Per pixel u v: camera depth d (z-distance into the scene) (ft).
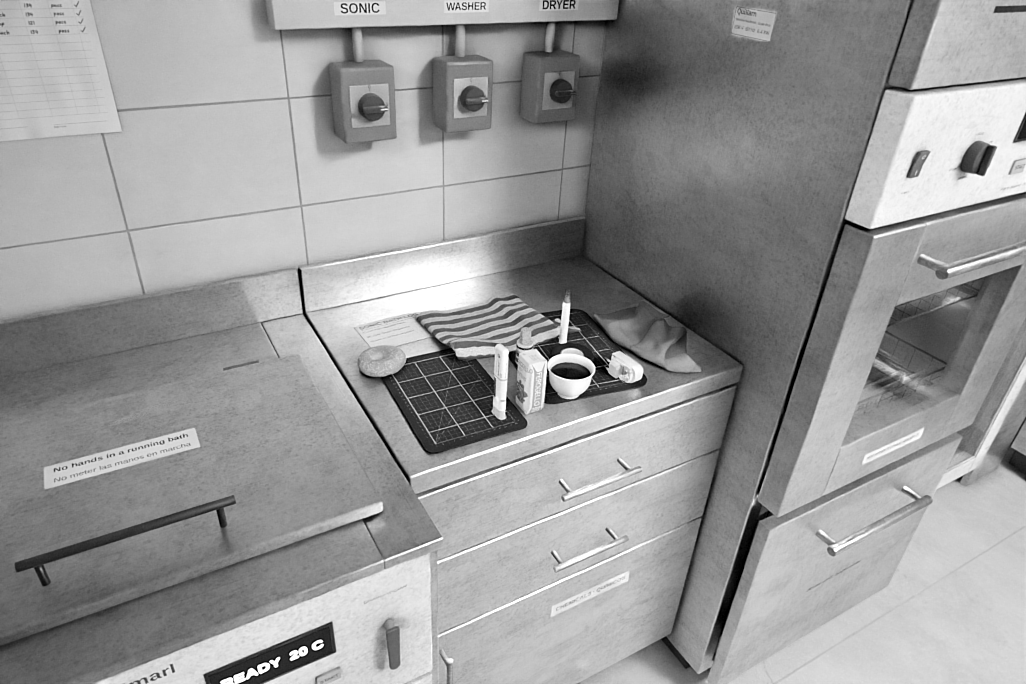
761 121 3.889
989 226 4.017
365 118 4.075
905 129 3.227
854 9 3.286
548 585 4.532
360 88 4.001
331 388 4.004
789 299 4.001
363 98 4.002
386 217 4.732
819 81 3.527
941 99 3.250
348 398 3.931
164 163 3.895
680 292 4.795
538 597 4.523
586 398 4.031
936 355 5.454
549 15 4.441
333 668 3.174
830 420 4.203
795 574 5.181
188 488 3.174
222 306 4.403
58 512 3.018
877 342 4.021
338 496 3.173
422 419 3.779
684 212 4.583
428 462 3.509
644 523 4.736
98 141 3.687
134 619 2.681
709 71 4.130
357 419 3.775
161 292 4.198
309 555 2.979
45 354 4.016
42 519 2.981
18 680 2.456
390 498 3.286
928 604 6.603
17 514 2.998
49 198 3.702
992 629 6.397
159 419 3.578
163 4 3.540
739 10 3.846
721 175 4.233
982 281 5.032
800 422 4.154
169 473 3.250
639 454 4.306
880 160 3.357
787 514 4.721
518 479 3.839
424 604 3.280
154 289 4.199
